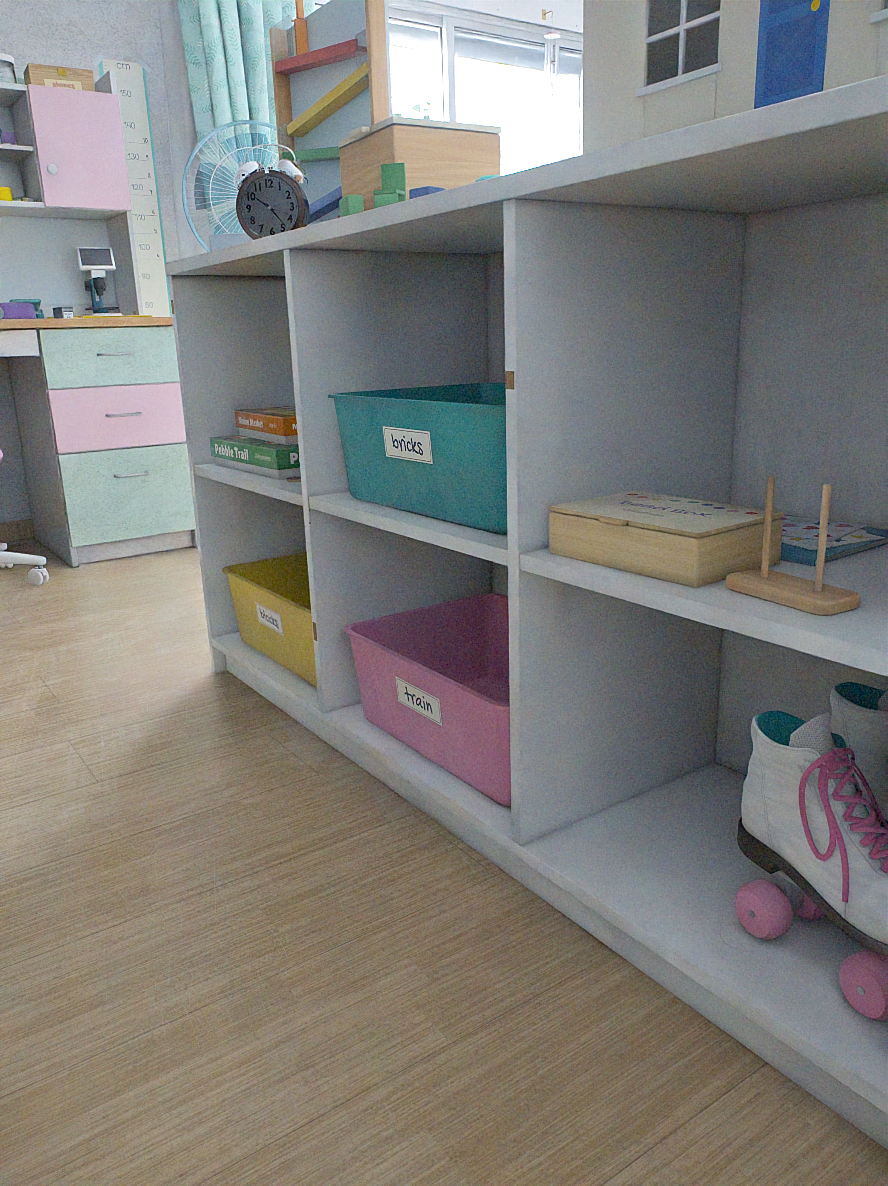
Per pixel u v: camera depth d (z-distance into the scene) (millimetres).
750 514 856
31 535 3249
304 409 1314
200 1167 745
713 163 713
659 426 1034
